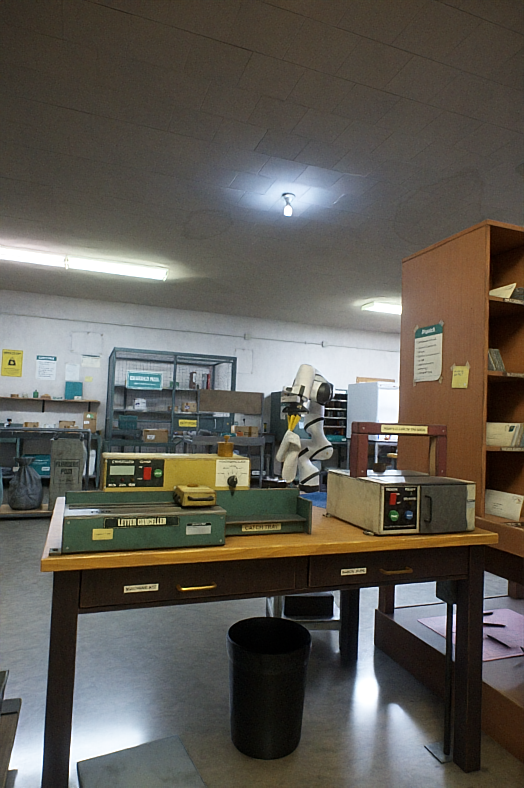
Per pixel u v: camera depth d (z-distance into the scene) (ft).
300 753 5.772
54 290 25.652
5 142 11.490
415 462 7.568
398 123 10.160
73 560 4.120
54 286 24.813
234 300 26.286
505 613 8.713
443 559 5.534
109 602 4.313
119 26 7.884
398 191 13.145
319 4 7.322
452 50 8.124
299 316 29.743
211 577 4.628
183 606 10.041
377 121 10.127
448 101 9.405
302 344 31.638
